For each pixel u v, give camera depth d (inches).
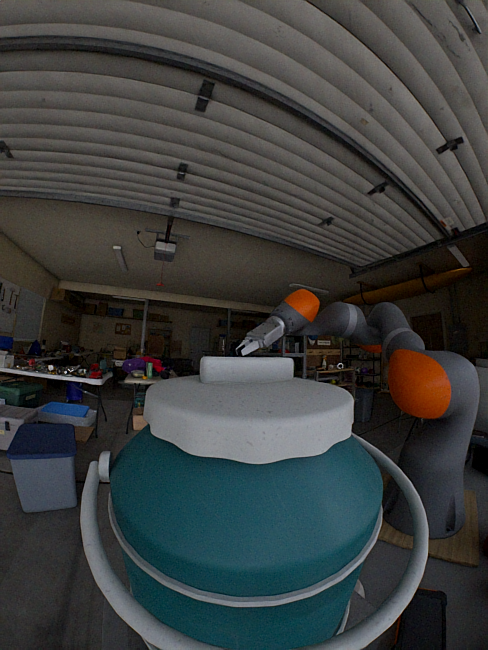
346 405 4.67
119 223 96.70
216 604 1.99
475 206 40.62
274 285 197.91
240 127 33.94
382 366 200.04
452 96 17.14
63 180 43.52
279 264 148.18
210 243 120.95
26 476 28.89
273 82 24.34
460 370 12.95
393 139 30.73
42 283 152.50
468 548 6.37
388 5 8.71
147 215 91.73
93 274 174.04
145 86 24.03
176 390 5.38
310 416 3.95
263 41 17.72
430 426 15.19
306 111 28.84
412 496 3.90
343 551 2.47
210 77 23.72
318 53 18.48
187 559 2.32
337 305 29.04
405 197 46.56
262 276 174.81
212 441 3.71
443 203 44.27
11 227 84.46
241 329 375.78
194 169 45.60
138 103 27.08
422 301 168.28
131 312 304.62
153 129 33.34
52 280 171.64
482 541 6.35
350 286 187.46
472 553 5.76
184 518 2.94
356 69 19.59
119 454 5.36
